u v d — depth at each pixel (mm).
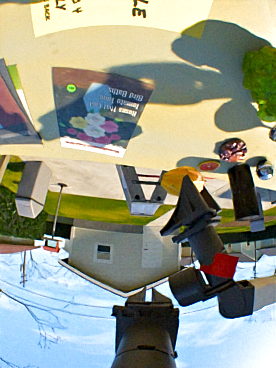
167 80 232
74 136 391
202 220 250
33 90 235
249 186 421
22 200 1696
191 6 88
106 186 2775
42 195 1998
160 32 144
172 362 56
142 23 130
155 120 336
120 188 2830
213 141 382
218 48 149
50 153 478
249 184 423
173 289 218
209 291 219
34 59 165
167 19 119
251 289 154
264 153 386
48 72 202
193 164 507
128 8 104
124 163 532
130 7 102
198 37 139
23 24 85
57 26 116
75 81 230
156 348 73
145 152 463
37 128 354
